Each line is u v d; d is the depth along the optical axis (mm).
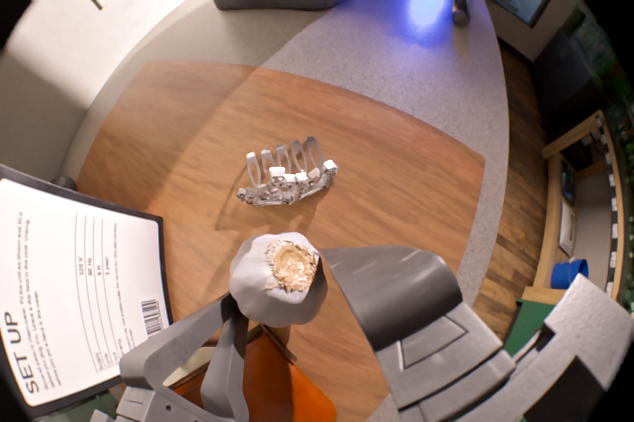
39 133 132
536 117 989
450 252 117
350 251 72
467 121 133
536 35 682
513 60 1119
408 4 171
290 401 92
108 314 72
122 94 194
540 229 855
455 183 125
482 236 116
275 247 89
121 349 71
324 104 146
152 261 122
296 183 106
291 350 117
